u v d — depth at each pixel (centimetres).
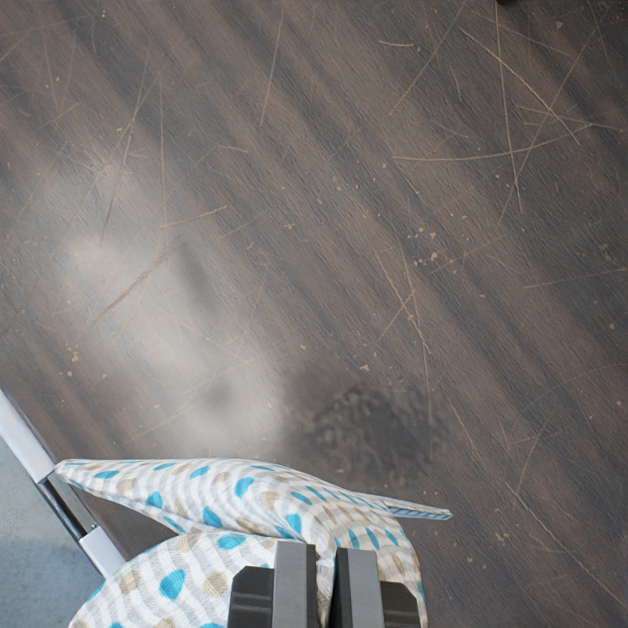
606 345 60.6
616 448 60.0
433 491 58.9
